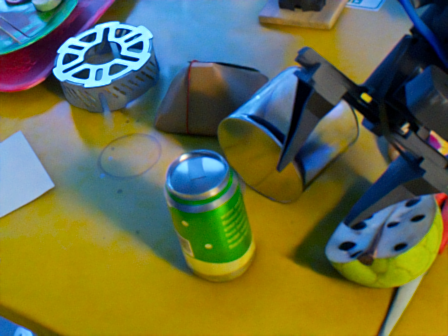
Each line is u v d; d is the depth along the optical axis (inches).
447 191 27.83
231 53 42.90
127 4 49.37
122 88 41.47
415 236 28.23
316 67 28.11
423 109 25.03
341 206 33.27
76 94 42.27
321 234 32.50
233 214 30.32
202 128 38.52
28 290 34.61
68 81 42.16
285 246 32.56
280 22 43.40
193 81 38.84
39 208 38.18
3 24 50.74
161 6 48.15
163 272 33.30
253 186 35.03
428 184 27.89
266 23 44.01
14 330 71.22
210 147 38.02
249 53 42.47
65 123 42.41
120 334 31.63
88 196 37.86
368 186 33.66
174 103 39.26
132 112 41.55
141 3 49.01
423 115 25.09
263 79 39.63
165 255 33.94
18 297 34.47
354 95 28.23
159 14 47.58
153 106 41.43
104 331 31.94
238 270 31.52
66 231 36.57
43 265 35.43
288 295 30.81
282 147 29.57
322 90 27.71
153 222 35.51
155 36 46.02
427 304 28.92
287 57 41.36
